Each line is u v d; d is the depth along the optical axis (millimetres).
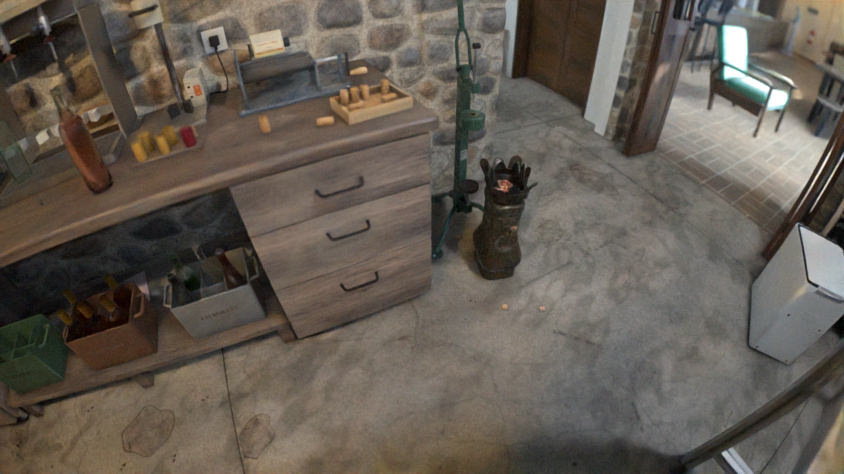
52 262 1284
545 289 1600
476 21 1597
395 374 1314
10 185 806
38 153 1030
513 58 3501
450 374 1310
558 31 3036
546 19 3107
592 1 2572
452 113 1853
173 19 1049
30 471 813
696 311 1442
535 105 3118
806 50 6925
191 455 1028
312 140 921
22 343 984
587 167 2352
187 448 1046
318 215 1030
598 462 1015
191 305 1105
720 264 1645
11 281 1161
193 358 1334
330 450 1089
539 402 1205
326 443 1108
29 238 649
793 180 2258
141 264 1498
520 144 2582
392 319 1506
